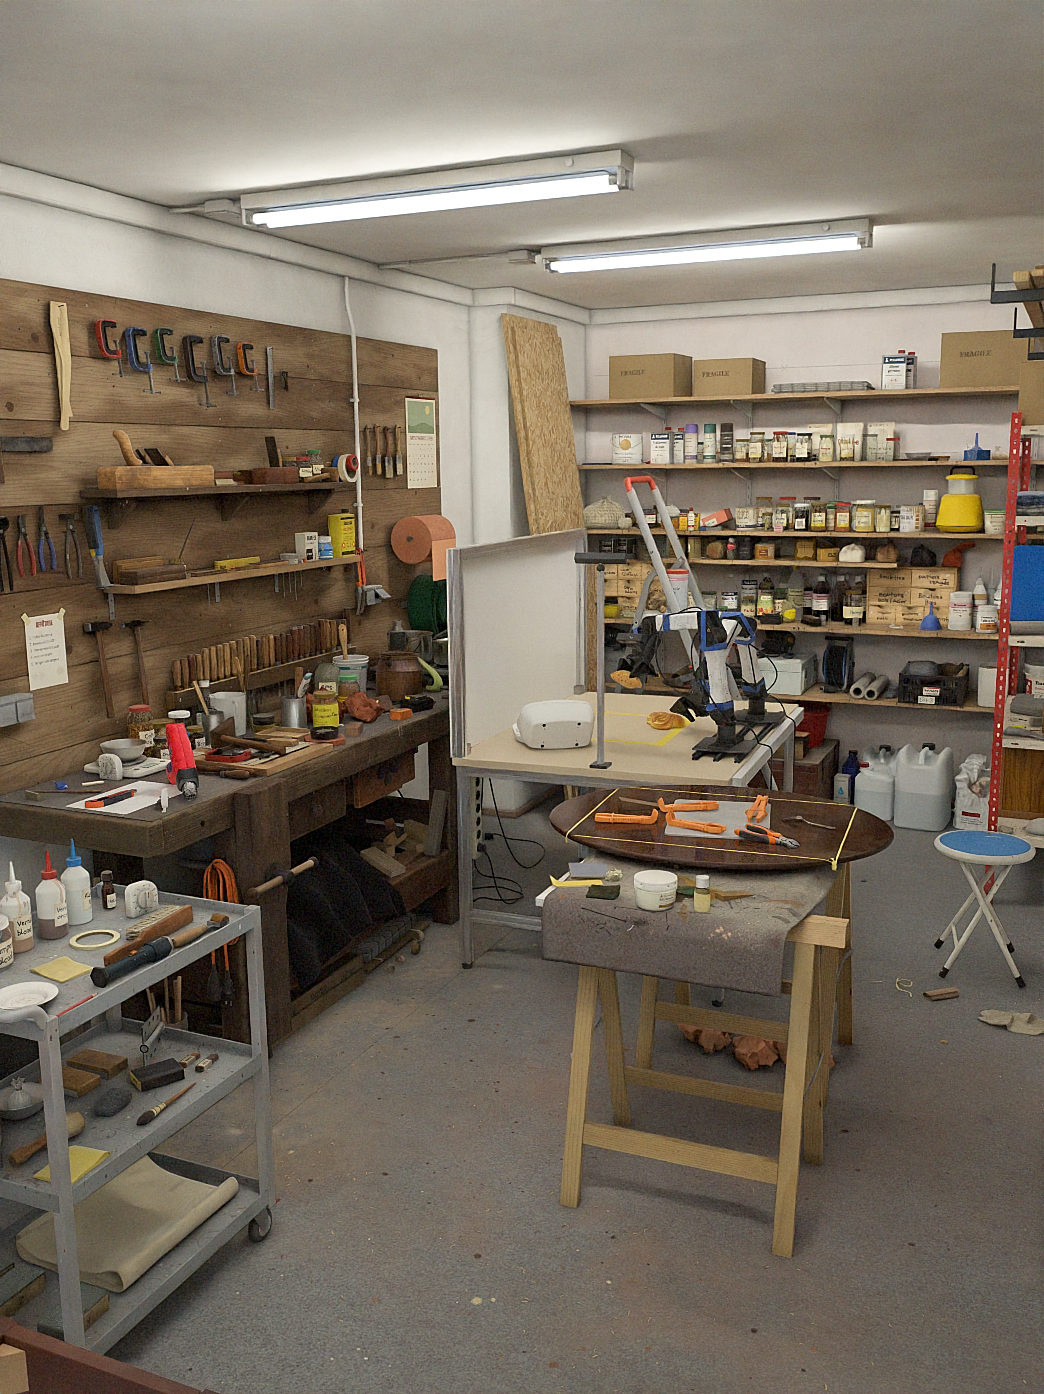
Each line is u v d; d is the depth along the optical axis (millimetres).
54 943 2651
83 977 2472
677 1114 3458
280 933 3682
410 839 4851
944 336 5724
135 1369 1522
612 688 7138
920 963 4471
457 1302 2693
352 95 2796
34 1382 1578
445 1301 2698
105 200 3715
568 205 4022
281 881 3583
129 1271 2558
